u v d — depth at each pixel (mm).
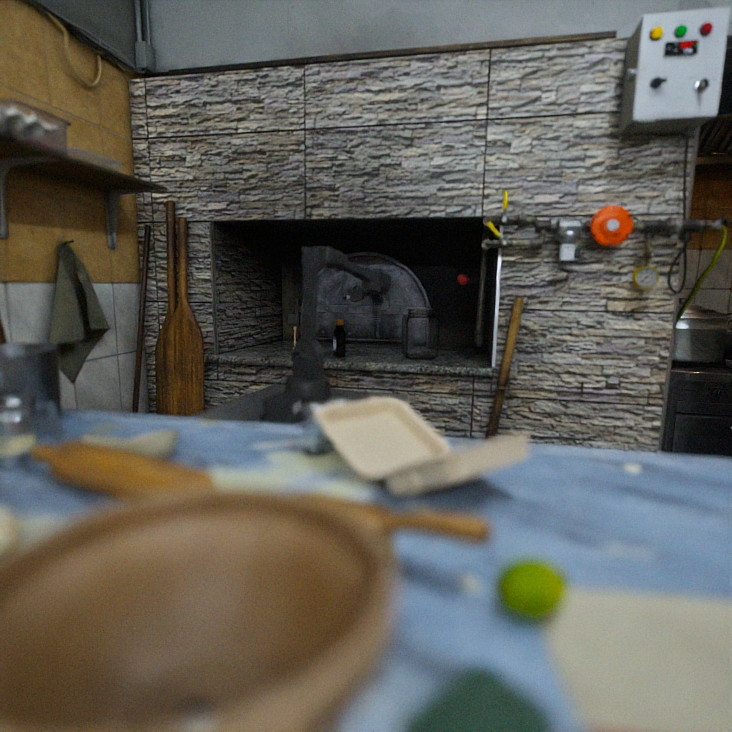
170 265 1823
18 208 1389
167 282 1834
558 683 403
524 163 1557
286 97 1681
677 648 443
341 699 251
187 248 1850
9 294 1375
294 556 444
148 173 1836
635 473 858
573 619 479
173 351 1832
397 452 891
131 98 1801
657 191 1491
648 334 1560
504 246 1525
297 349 1388
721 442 2427
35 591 363
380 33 1687
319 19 1722
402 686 398
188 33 1828
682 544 623
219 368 1904
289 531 455
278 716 225
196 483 655
